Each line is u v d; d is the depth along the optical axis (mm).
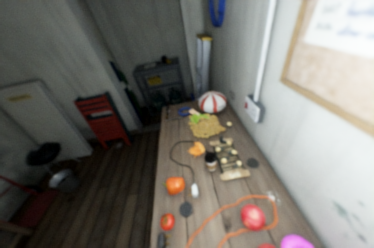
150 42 2378
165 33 2318
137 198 1551
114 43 2332
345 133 318
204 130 935
